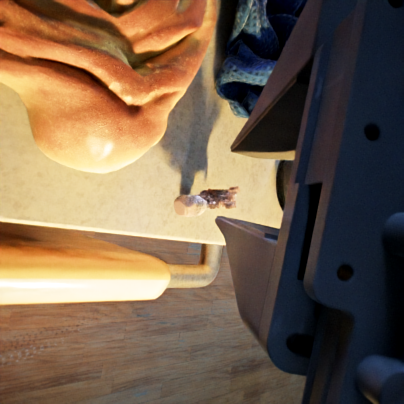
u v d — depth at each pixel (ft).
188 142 0.854
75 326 3.698
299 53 0.248
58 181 0.651
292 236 0.193
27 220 0.619
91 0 0.531
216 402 5.243
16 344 3.311
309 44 0.230
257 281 0.229
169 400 4.626
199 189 0.887
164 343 4.513
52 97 0.533
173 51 0.641
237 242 0.308
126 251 1.229
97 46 0.527
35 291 0.874
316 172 0.187
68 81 0.520
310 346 0.199
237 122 0.965
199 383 4.979
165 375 4.555
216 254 1.306
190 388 4.868
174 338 4.620
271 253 0.214
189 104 0.848
